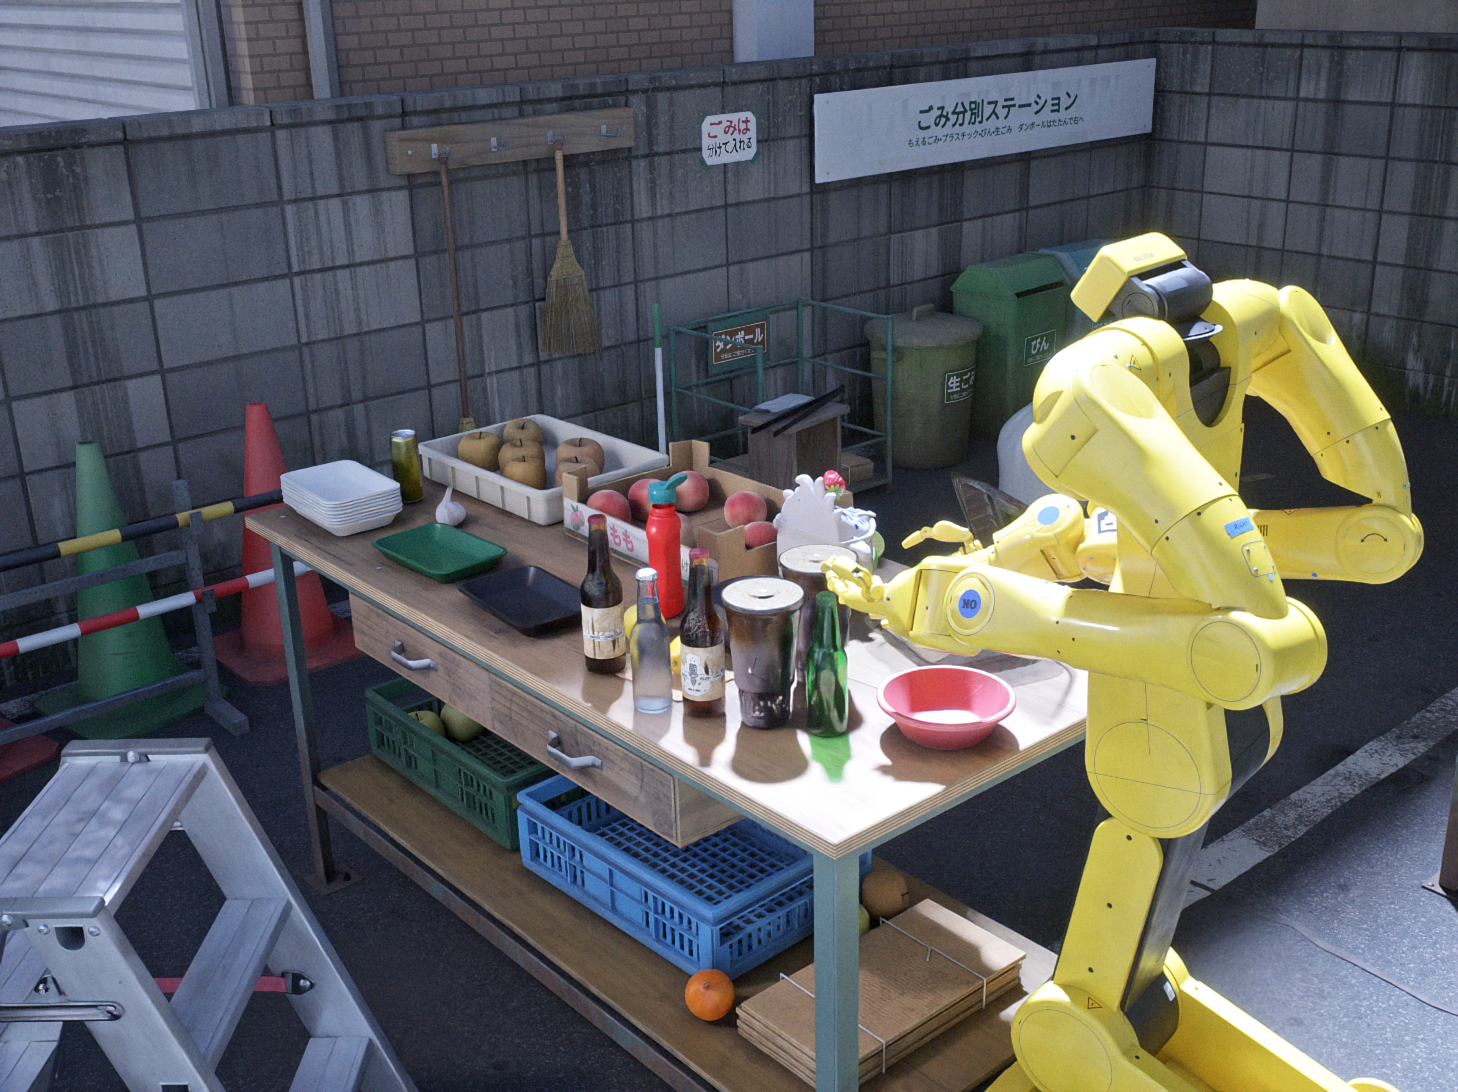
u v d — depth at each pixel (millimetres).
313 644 4269
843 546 2399
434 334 4756
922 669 2144
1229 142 6530
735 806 2034
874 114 5604
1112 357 1512
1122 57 6557
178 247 4183
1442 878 3112
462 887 2773
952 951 2466
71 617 4247
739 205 5417
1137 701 1711
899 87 5651
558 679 2271
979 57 5989
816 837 1861
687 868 2777
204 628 3900
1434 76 5828
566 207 4950
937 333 5500
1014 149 6140
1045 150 6387
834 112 5478
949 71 5911
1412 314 6120
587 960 2558
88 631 3674
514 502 2924
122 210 4064
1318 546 1783
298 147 4329
